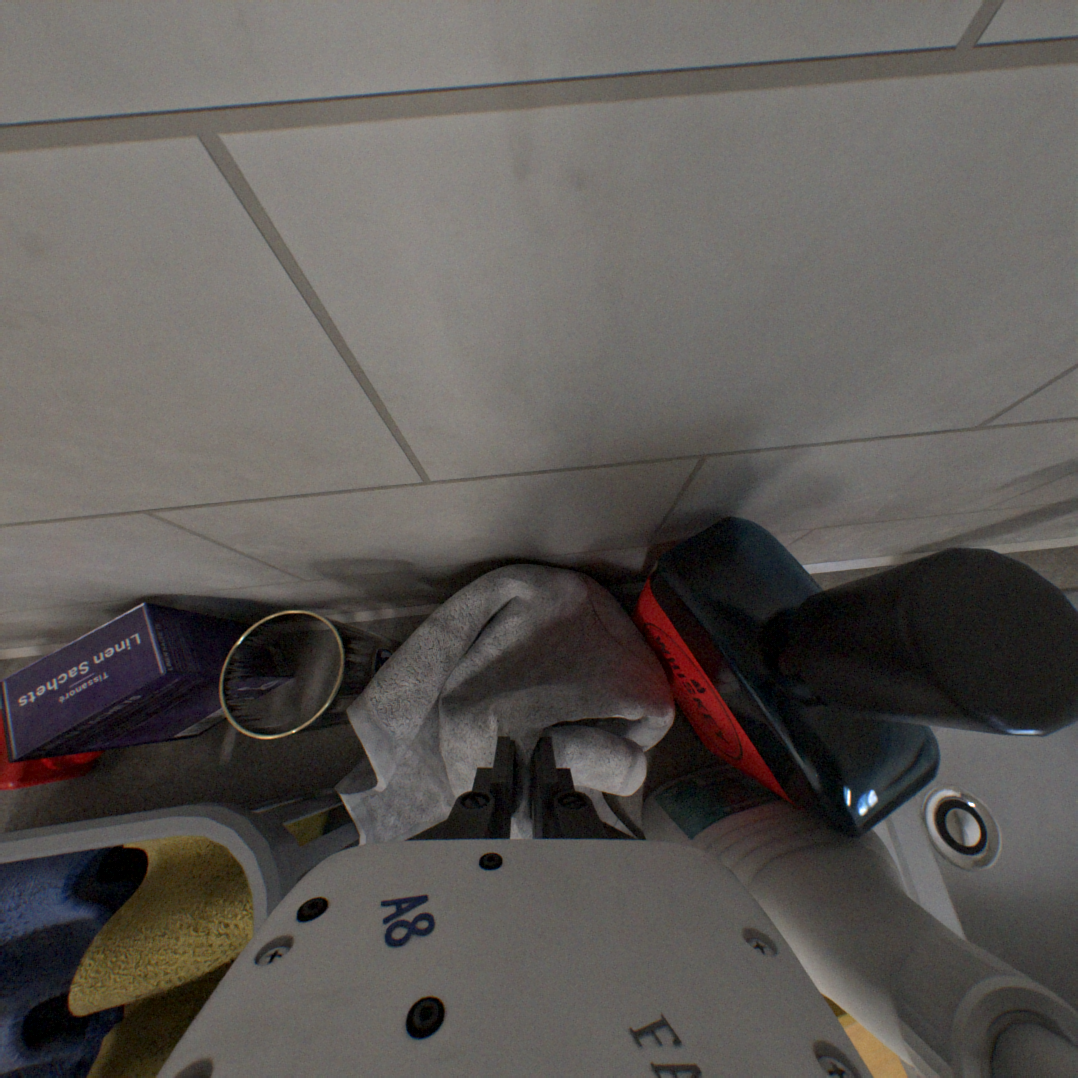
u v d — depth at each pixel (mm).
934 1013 93
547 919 72
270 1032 55
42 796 287
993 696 88
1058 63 56
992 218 76
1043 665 89
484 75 51
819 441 146
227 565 201
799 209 71
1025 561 334
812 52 52
